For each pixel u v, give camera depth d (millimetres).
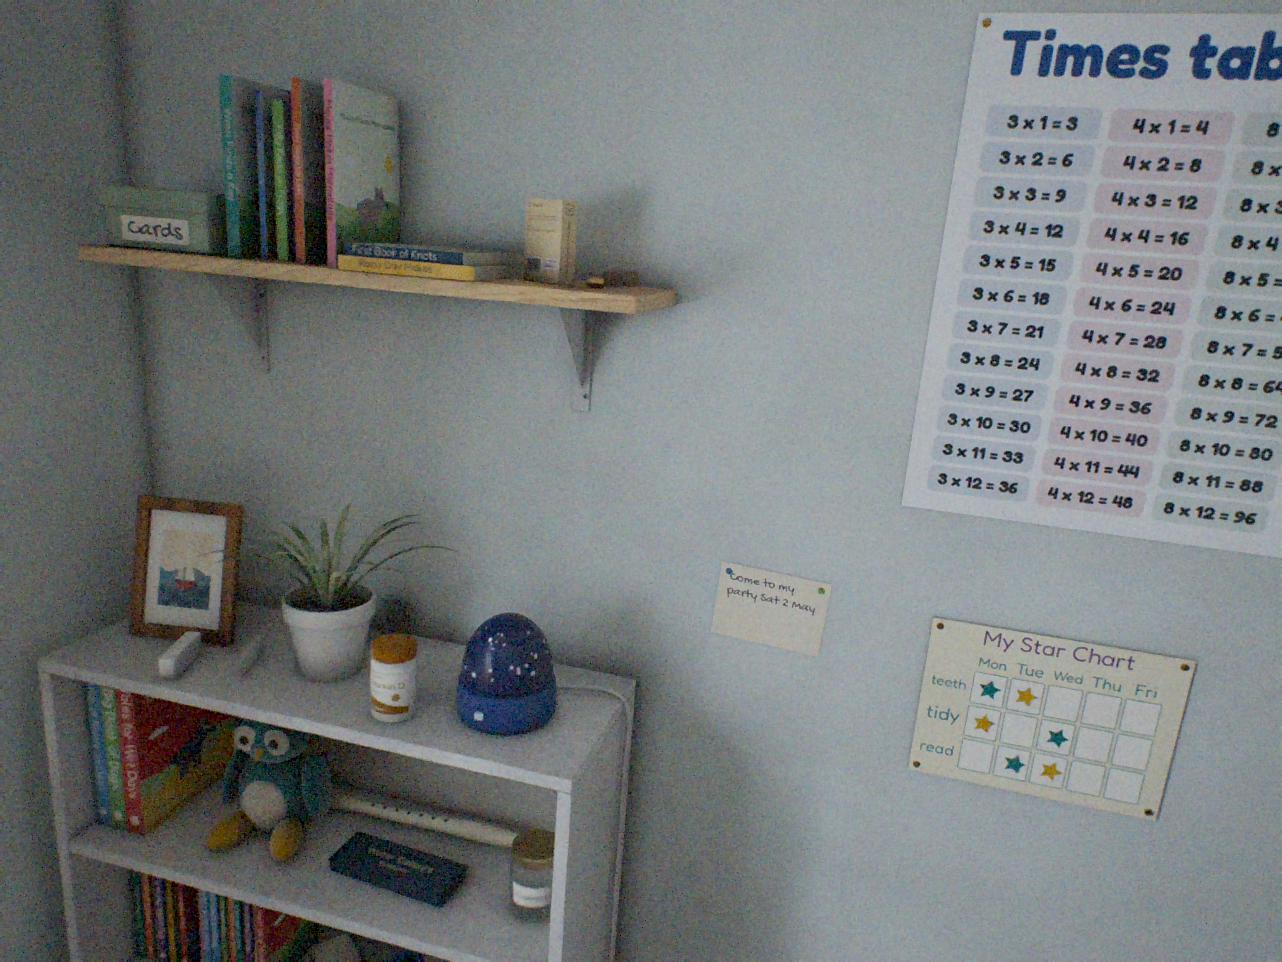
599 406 1225
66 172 1236
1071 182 1010
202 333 1369
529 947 1166
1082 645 1124
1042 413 1075
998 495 1111
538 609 1326
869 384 1122
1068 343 1049
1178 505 1059
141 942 1451
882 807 1253
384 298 1273
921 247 1069
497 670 1100
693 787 1327
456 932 1182
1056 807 1186
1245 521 1044
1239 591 1065
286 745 1279
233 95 1091
